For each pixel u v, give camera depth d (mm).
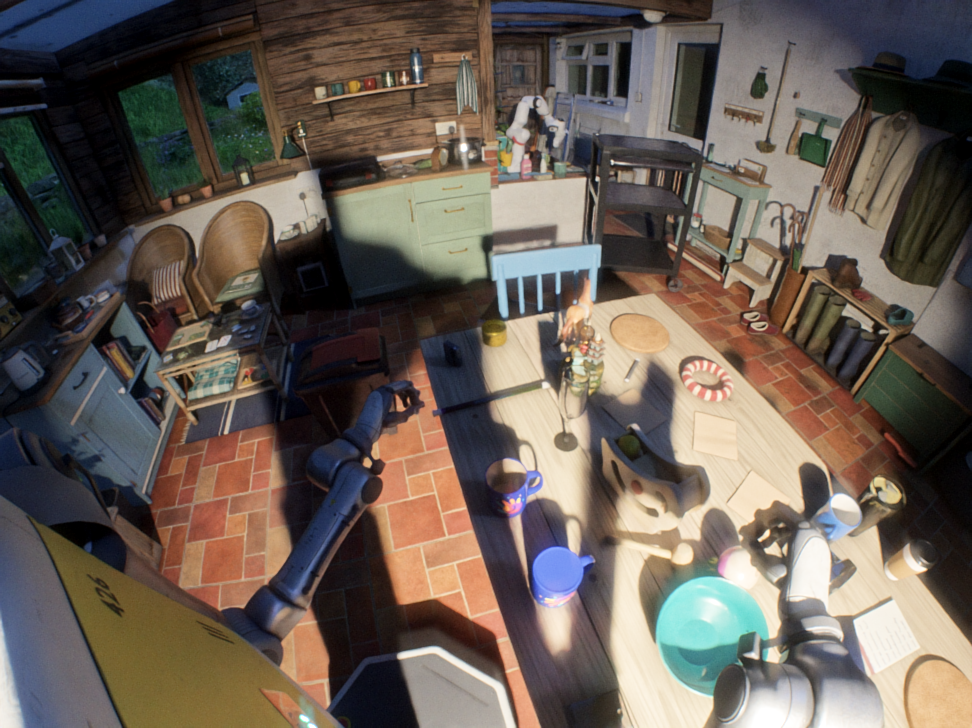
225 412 2000
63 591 104
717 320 2498
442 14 1948
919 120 1239
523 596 622
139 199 2030
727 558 561
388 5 1822
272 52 1795
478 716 802
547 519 735
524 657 542
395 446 1819
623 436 745
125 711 80
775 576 315
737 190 2496
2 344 973
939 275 1349
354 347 1589
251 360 2141
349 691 842
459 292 2845
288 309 2818
